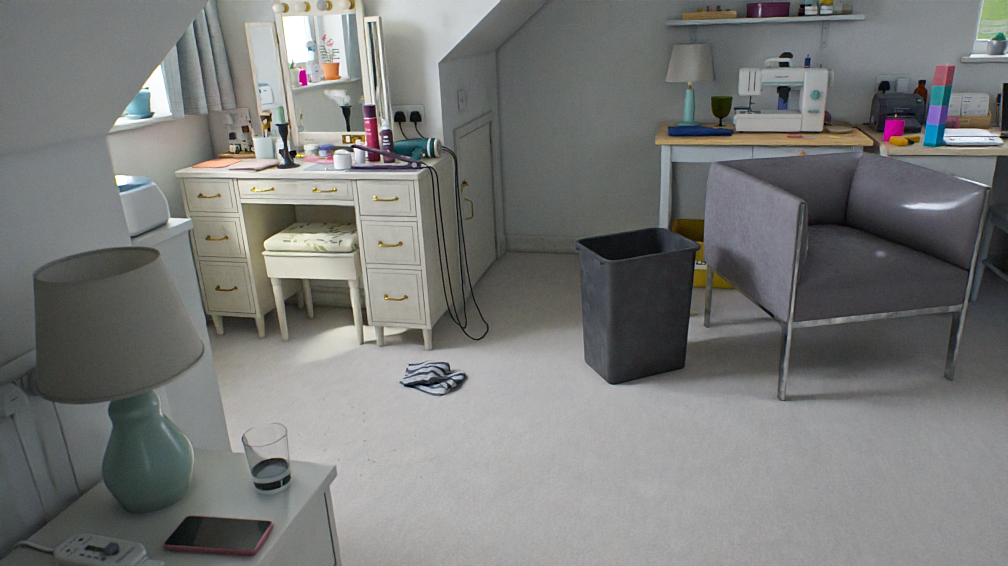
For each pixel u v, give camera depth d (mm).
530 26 3765
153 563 1040
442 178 2988
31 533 1190
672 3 3566
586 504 2020
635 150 3862
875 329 3020
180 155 3157
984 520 1895
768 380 2645
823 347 2881
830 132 3276
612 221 4029
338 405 2596
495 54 3845
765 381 2639
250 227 3011
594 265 2577
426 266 2851
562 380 2708
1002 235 3582
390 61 3030
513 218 4160
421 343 3065
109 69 1120
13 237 1132
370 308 2967
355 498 2085
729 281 2831
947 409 2411
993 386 2543
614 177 3940
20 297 1149
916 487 2032
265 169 2902
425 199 2805
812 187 2818
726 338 2994
